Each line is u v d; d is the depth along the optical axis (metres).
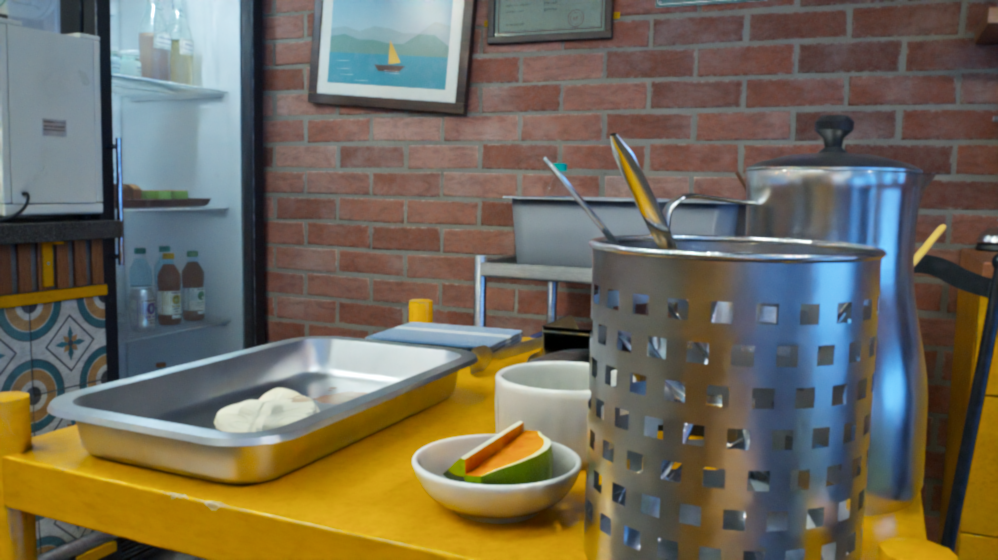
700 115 2.035
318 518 0.386
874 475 0.394
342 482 0.433
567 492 0.386
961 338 1.706
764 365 0.288
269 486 0.425
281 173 2.542
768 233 0.415
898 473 0.398
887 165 0.392
